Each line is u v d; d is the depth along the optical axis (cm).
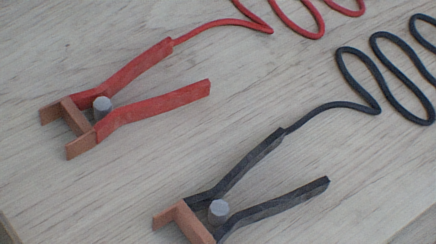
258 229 49.5
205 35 58.8
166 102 52.9
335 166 53.1
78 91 54.3
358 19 61.7
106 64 56.0
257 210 48.3
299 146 53.7
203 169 51.7
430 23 62.3
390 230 50.6
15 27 57.1
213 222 48.7
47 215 48.4
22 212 48.3
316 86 57.1
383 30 61.3
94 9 59.0
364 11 61.7
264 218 49.8
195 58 57.3
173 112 54.2
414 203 52.1
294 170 52.5
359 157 53.8
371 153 54.1
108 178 50.5
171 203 49.9
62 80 54.7
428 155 54.6
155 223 47.4
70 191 49.6
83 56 56.2
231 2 61.2
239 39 59.0
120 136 52.5
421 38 60.5
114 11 59.2
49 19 57.9
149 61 55.4
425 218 88.8
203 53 57.7
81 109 53.0
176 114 54.1
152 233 48.5
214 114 54.5
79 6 59.1
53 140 51.7
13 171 50.0
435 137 55.6
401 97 57.4
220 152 52.7
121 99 54.3
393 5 63.1
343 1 62.7
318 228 50.1
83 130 49.9
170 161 51.8
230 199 50.6
